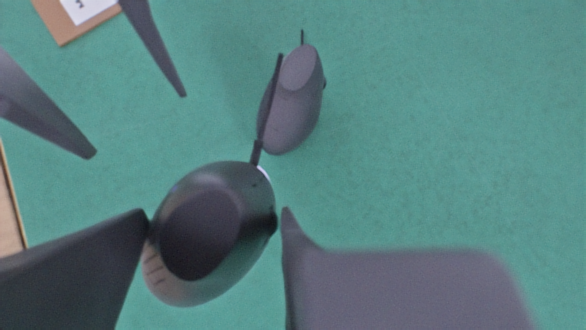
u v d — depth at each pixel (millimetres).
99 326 115
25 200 317
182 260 124
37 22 358
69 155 326
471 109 338
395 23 359
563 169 325
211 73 346
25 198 317
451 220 314
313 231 311
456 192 319
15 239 359
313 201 317
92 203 316
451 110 337
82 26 354
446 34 356
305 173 323
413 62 349
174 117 335
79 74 345
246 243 122
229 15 360
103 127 333
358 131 332
